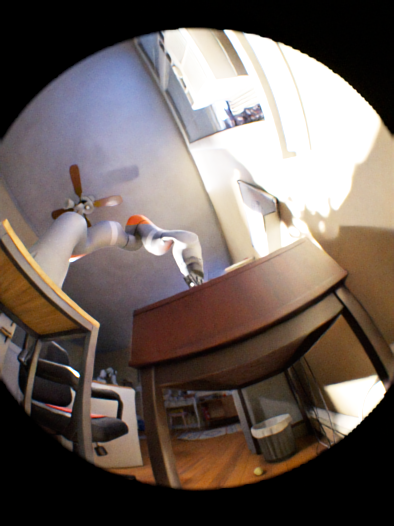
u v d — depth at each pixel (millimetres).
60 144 1123
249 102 346
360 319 152
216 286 312
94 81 750
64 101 768
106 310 3073
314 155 235
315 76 88
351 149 138
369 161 115
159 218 2107
